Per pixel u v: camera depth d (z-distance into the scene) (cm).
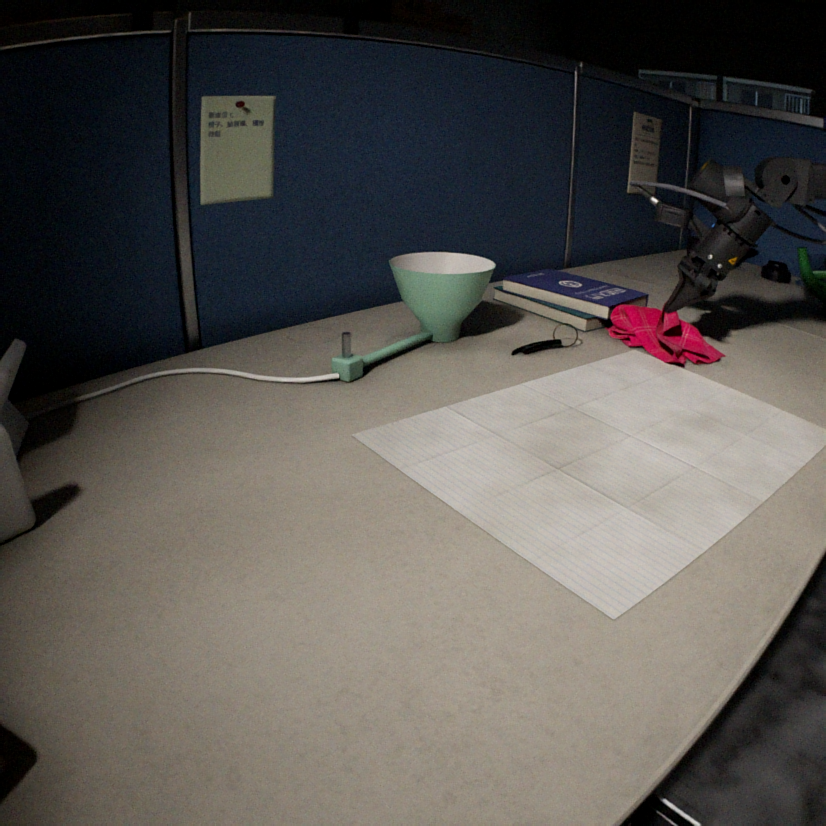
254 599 36.8
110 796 22.5
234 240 76.9
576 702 29.7
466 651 33.4
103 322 68.9
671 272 125.9
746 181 65.2
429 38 82.4
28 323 62.2
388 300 98.4
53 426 56.7
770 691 35.7
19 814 20.0
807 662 37.6
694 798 28.7
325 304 90.7
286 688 30.5
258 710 28.9
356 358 67.0
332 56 74.1
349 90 78.3
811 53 344.0
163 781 23.9
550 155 110.7
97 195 62.2
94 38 53.0
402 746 27.3
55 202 59.0
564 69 104.0
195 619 34.8
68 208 60.4
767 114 128.6
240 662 31.9
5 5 216.5
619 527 44.0
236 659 32.1
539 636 34.4
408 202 93.4
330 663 32.3
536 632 34.7
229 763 25.6
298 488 48.5
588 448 54.9
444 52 85.5
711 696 29.1
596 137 118.0
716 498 47.2
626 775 25.0
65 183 58.8
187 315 76.4
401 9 343.5
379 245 93.0
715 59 410.2
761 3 354.5
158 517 44.1
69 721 26.2
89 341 68.5
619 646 33.3
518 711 29.3
